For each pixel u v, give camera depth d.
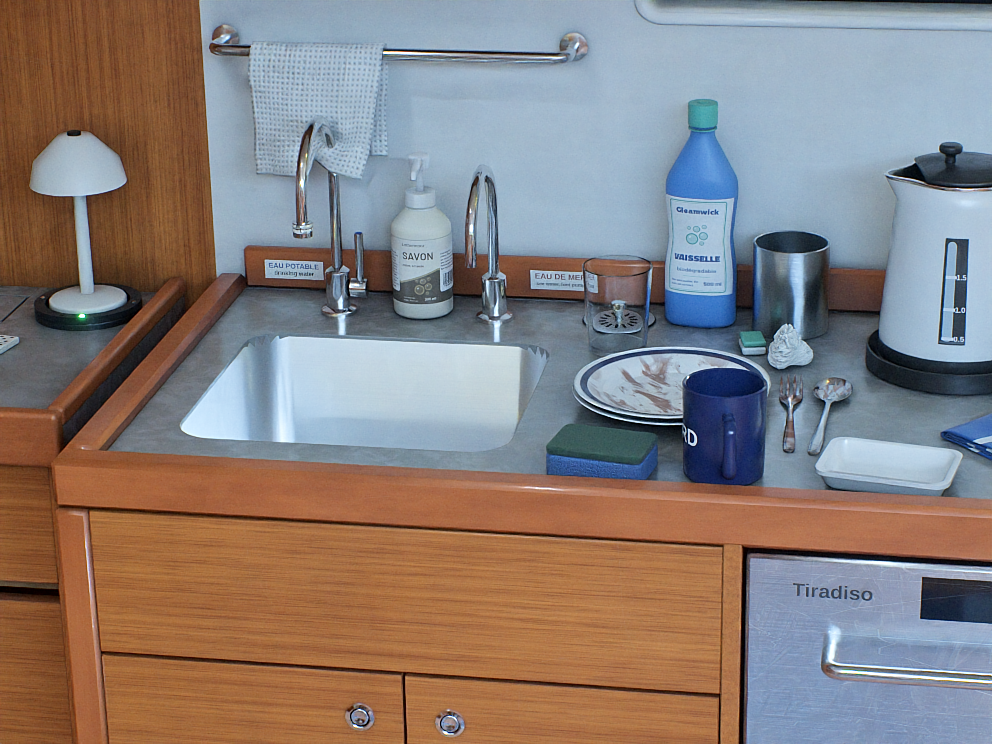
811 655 2.257
